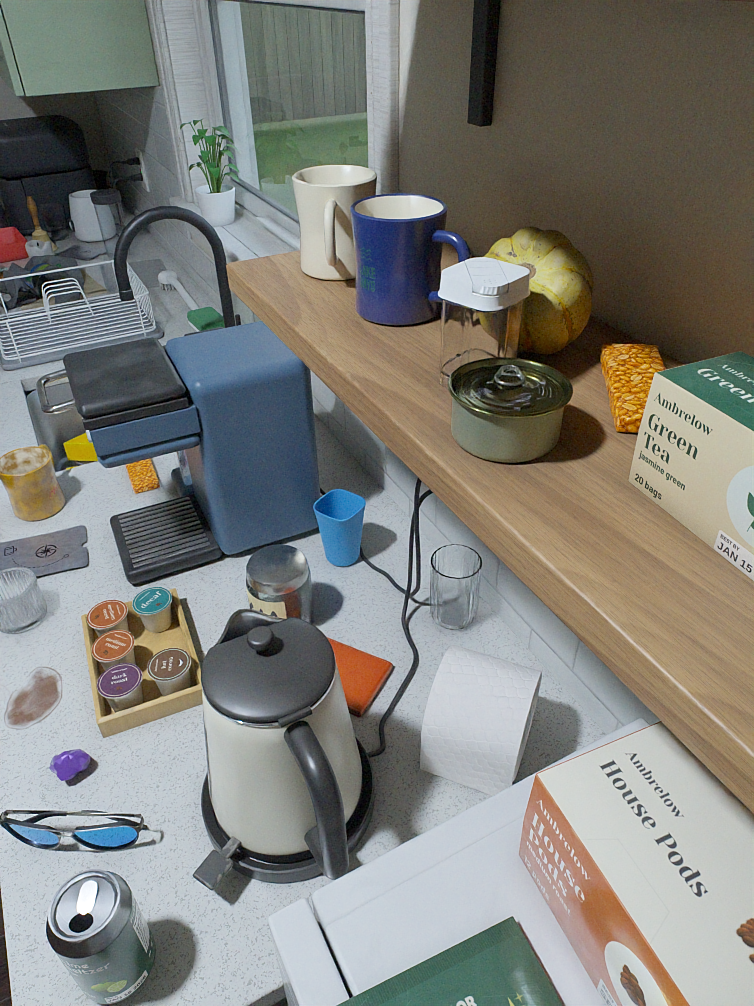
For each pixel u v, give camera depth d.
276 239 1.530
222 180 1.591
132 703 0.833
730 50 0.468
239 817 0.662
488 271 0.499
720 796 0.424
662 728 0.462
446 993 0.420
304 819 0.659
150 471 1.229
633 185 0.569
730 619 0.351
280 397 0.941
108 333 1.721
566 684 0.862
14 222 2.319
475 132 0.725
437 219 0.590
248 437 0.953
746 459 0.355
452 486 0.457
